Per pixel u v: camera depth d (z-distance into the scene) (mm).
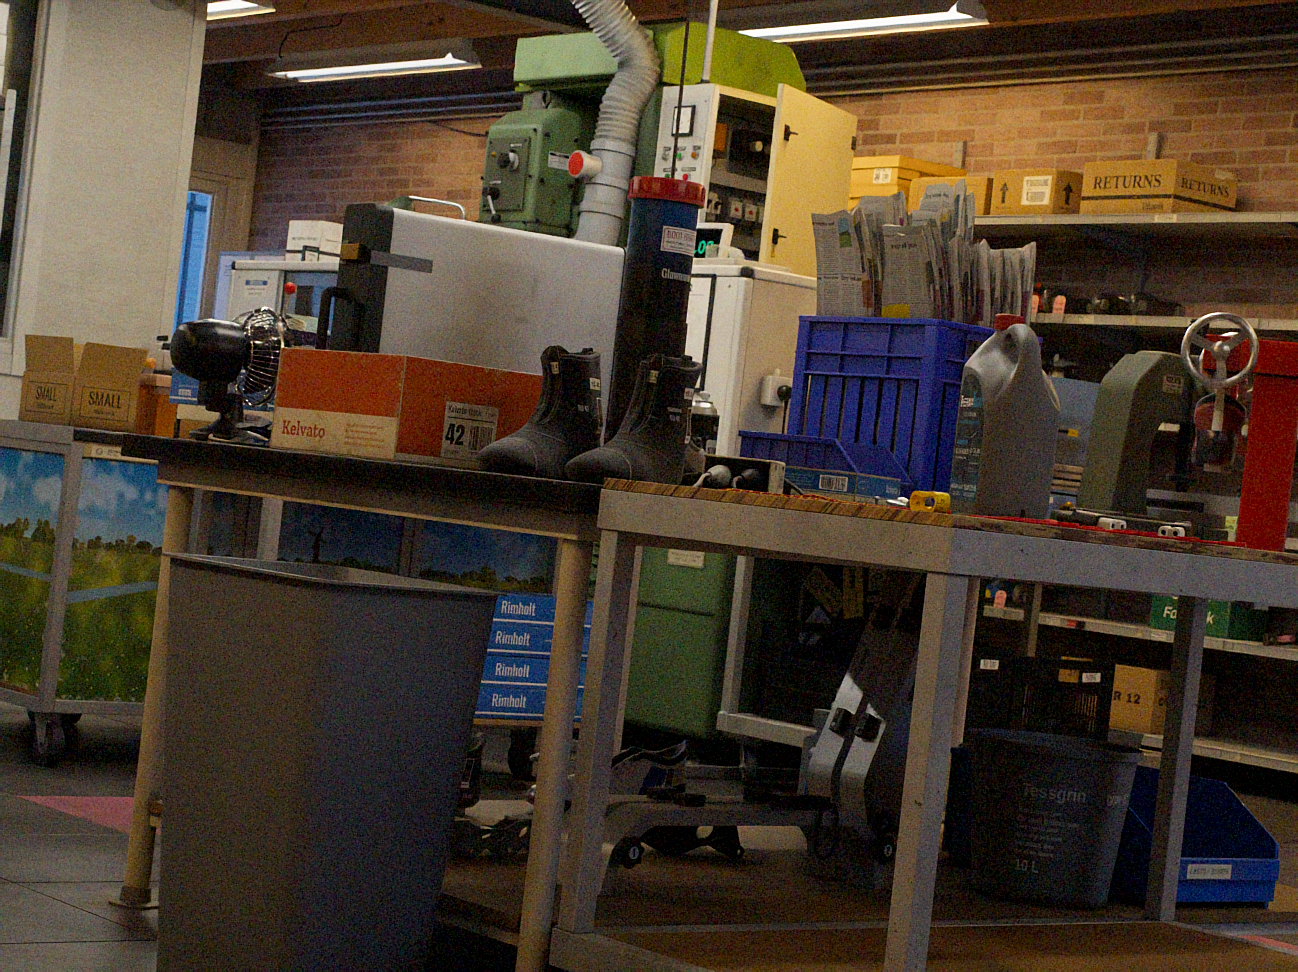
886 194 10652
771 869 4528
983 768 4508
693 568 7798
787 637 7577
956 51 11088
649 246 4428
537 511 3768
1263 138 9856
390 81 14258
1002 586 10225
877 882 4431
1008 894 4471
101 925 4350
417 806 3641
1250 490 4723
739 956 3565
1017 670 7475
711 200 8763
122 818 5584
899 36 11348
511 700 6712
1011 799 4461
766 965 3519
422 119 13916
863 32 10460
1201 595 3409
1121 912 4484
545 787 3720
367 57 12811
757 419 7726
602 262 4818
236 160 15132
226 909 3647
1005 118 10843
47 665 6267
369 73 13079
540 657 6781
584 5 8685
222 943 3652
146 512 6410
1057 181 10003
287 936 3549
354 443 4098
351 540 6776
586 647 6872
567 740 3725
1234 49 9993
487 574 7046
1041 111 10697
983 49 10972
